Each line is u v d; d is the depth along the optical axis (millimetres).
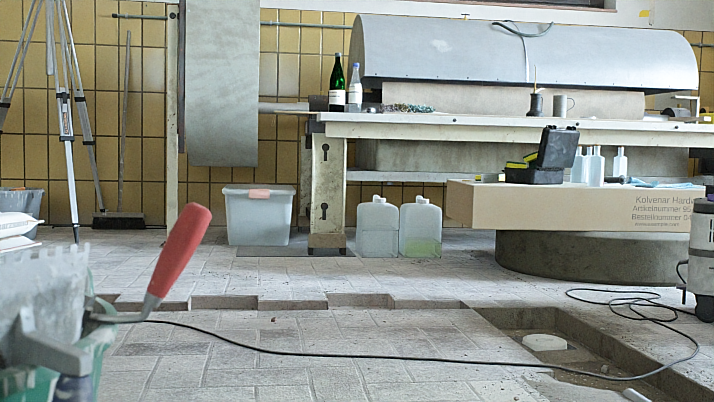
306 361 1717
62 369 526
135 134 4470
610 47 3864
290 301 2401
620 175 3133
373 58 3616
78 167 4436
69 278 590
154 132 4486
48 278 569
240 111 3585
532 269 2987
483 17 4750
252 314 2187
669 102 4987
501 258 3180
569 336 2306
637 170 3798
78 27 4370
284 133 4606
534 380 1615
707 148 3911
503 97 3783
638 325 2167
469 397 1493
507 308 2383
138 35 4426
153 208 4522
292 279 2787
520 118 3412
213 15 3526
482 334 2014
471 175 3615
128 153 4473
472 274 3003
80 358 519
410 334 1994
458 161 3650
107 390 1481
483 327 2095
